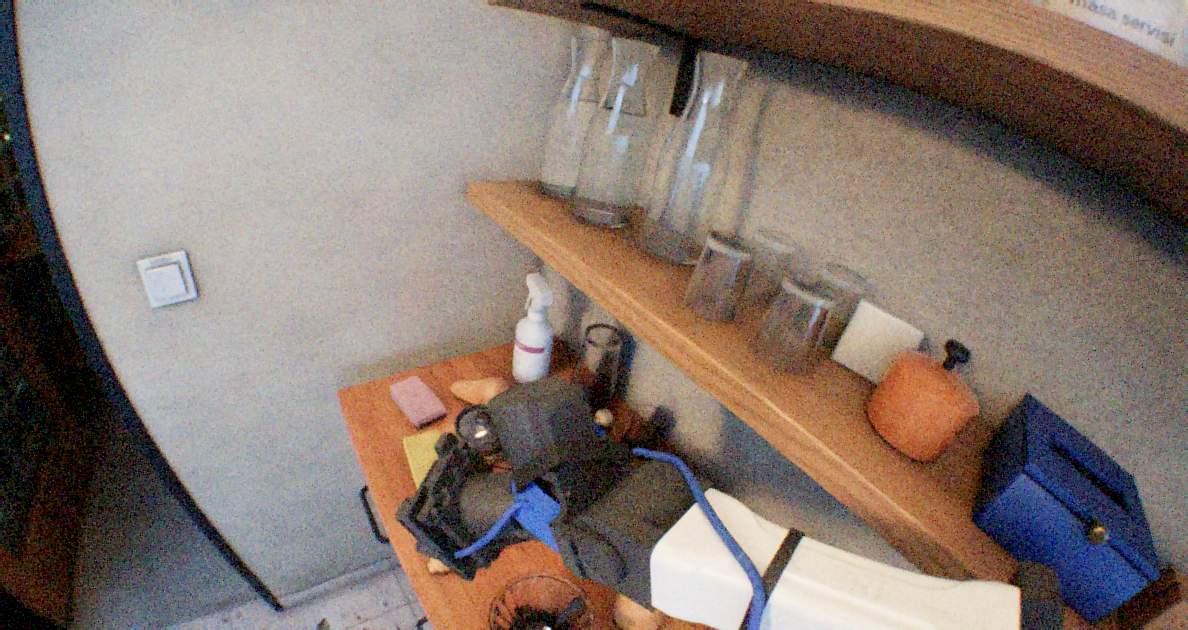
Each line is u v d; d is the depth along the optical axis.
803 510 0.565
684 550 0.196
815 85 0.419
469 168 0.735
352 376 0.807
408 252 0.750
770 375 0.345
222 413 0.641
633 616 0.442
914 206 0.373
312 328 0.697
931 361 0.283
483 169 0.754
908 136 0.356
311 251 0.627
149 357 0.500
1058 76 0.119
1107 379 0.236
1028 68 0.134
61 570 0.672
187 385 0.570
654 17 0.417
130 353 0.472
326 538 0.988
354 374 0.808
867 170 0.403
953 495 0.252
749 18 0.304
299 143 0.524
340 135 0.559
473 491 0.314
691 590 0.193
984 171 0.304
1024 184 0.275
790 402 0.318
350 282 0.704
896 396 0.284
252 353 0.636
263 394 0.687
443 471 0.315
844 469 0.270
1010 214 0.294
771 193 0.507
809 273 0.494
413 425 0.686
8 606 0.402
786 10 0.243
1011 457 0.229
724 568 0.184
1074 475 0.186
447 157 0.696
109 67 0.281
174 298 0.491
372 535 1.104
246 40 0.392
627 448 0.301
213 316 0.557
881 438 0.298
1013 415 0.280
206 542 1.070
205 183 0.456
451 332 0.917
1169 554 0.169
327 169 0.575
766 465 0.607
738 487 0.659
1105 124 0.127
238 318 0.590
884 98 0.363
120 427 1.264
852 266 0.447
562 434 0.261
